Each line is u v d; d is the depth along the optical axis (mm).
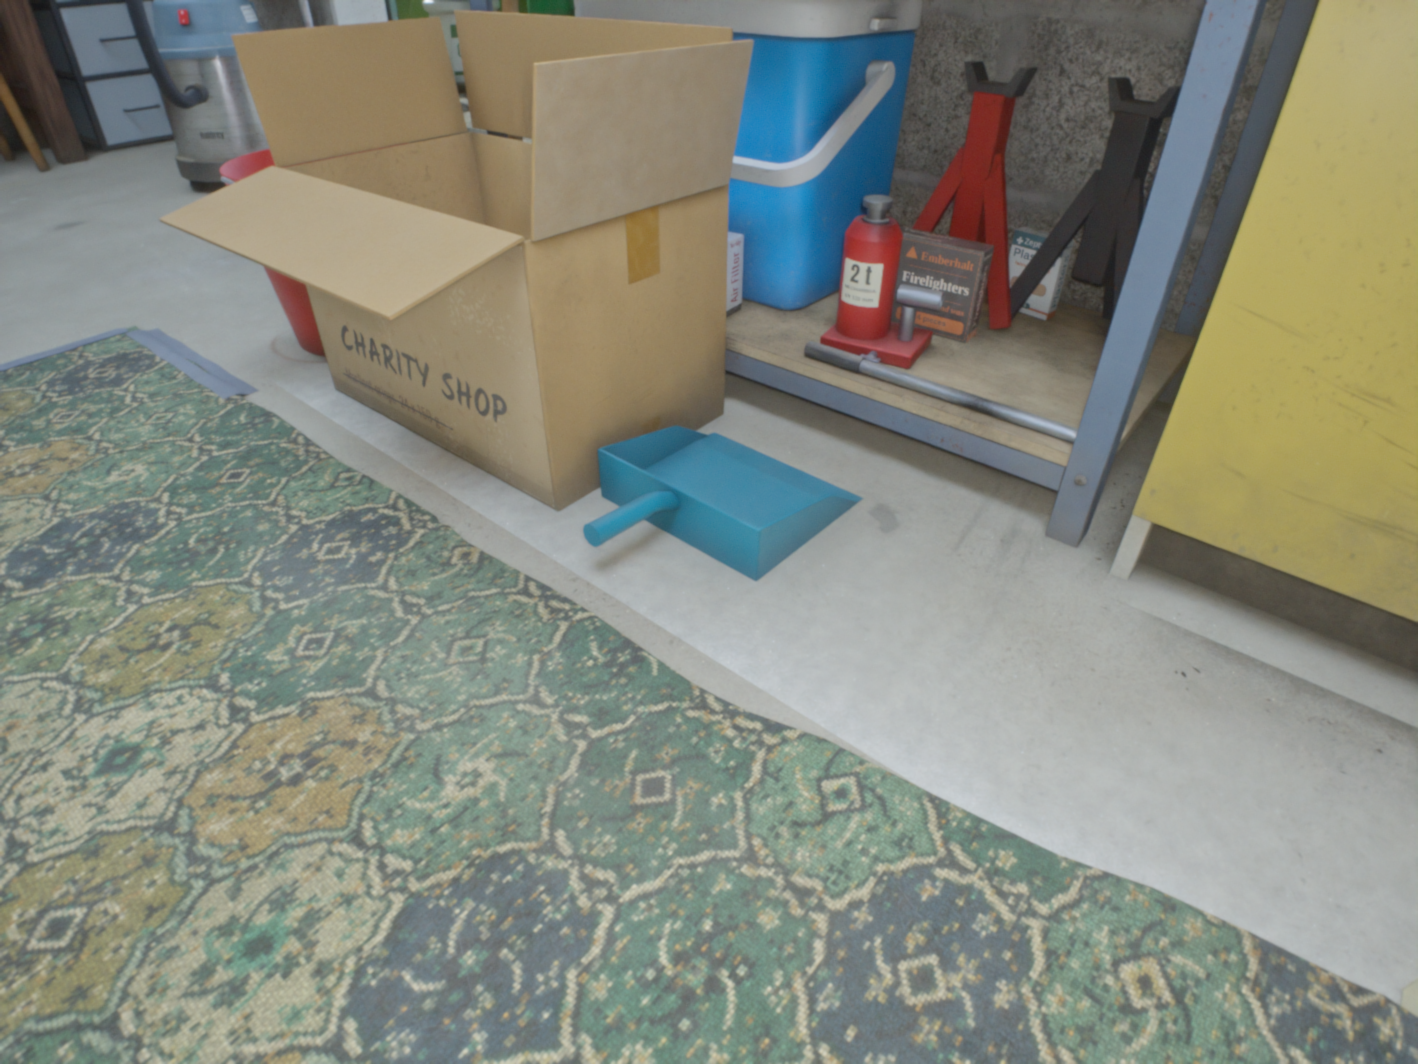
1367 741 622
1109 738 625
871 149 1039
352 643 690
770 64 899
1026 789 587
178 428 990
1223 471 657
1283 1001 456
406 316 876
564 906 504
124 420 1006
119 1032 434
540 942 485
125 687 644
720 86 769
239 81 1835
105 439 967
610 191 731
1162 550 785
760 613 739
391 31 984
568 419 819
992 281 1010
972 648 705
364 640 694
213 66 1792
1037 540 834
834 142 911
